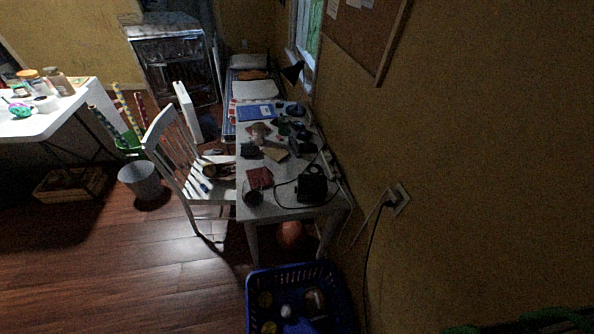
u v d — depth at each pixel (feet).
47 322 3.818
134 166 5.577
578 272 0.991
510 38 1.160
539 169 1.093
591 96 0.905
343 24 2.960
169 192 6.007
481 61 1.314
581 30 0.914
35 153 6.083
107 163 6.635
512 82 1.170
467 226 1.504
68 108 4.428
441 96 1.609
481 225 1.407
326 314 3.854
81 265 4.518
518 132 1.165
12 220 5.122
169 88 7.956
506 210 1.256
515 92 1.161
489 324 1.329
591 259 0.948
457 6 1.427
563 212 1.021
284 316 3.953
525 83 1.116
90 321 3.866
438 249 1.772
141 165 5.657
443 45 1.554
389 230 2.426
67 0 7.564
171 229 5.226
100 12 7.953
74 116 5.538
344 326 3.551
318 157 3.773
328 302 4.305
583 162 0.944
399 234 2.256
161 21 6.963
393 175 2.262
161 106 8.215
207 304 4.169
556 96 1.008
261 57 9.131
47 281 4.268
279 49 8.833
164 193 5.972
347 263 3.753
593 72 0.893
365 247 3.035
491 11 1.236
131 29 6.421
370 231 2.853
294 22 6.195
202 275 4.534
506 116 1.212
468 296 1.546
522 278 1.210
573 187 0.981
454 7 1.448
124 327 3.837
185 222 5.384
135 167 5.607
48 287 4.197
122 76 9.640
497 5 1.205
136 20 6.846
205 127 8.317
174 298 4.204
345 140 3.355
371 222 2.804
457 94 1.484
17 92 4.447
